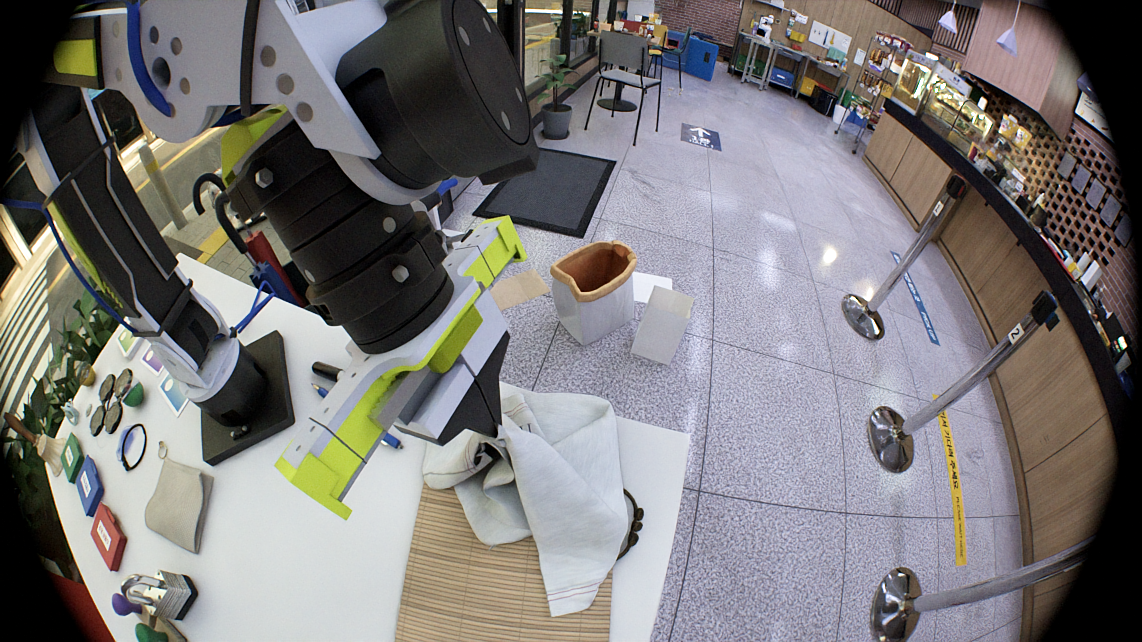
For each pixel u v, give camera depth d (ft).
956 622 1.618
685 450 1.110
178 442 0.894
